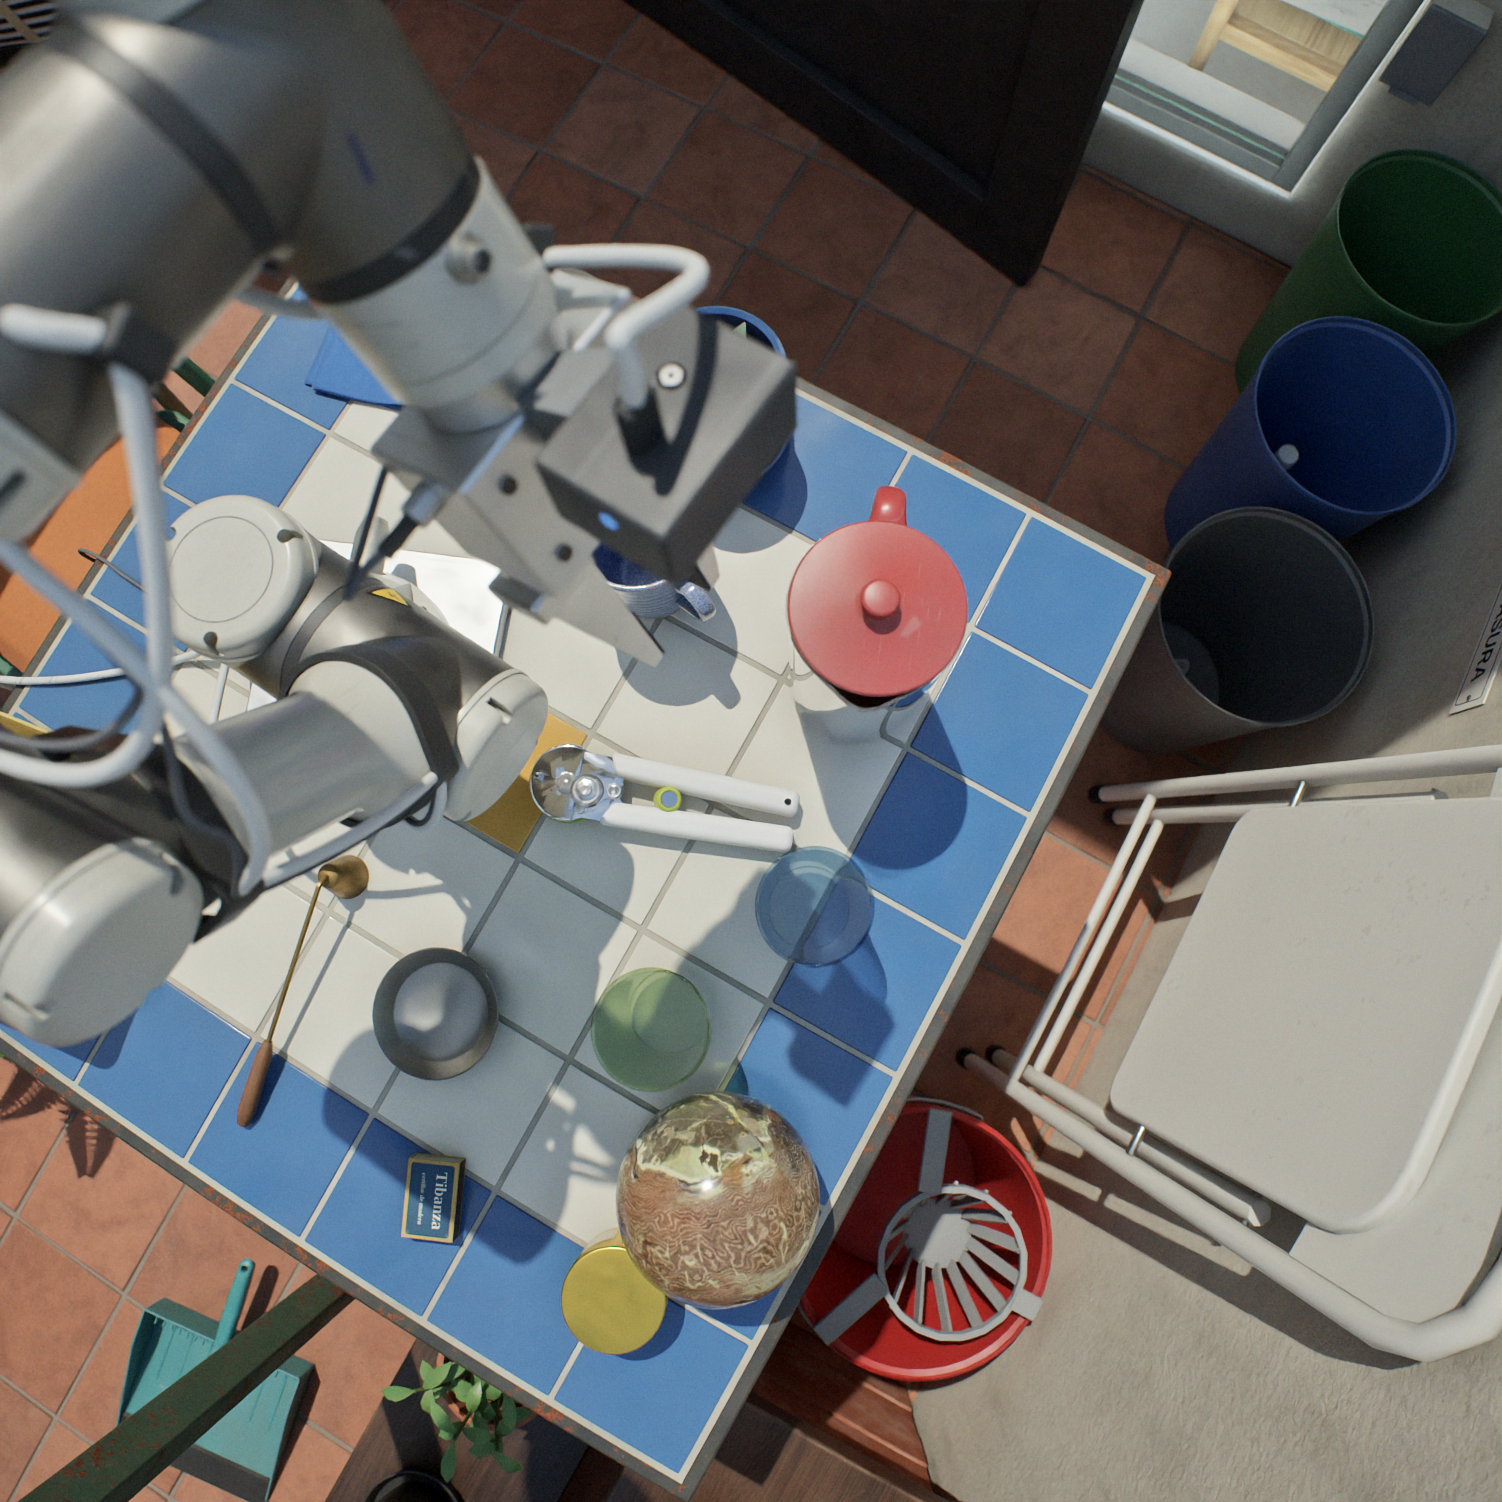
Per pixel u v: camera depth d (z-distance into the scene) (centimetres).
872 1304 104.9
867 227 158.7
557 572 34.1
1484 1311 51.0
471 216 25.7
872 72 143.0
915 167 150.5
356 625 51.7
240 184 20.9
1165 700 118.2
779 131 162.1
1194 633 145.6
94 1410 129.5
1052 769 71.2
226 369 77.5
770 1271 55.0
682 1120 58.0
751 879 69.9
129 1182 134.8
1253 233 155.2
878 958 68.9
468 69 165.2
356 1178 66.7
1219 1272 81.2
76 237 18.8
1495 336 123.8
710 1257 53.7
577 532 34.1
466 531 33.8
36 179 18.3
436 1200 65.0
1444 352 139.5
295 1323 93.4
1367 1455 56.1
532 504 32.0
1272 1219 78.3
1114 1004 138.0
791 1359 119.6
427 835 70.6
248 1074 67.9
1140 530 149.6
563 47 165.9
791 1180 56.5
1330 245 121.0
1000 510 74.3
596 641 72.9
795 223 158.9
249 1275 127.3
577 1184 66.6
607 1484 127.9
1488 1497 47.2
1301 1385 64.8
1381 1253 60.3
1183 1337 80.9
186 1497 127.6
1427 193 125.5
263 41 20.1
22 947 29.1
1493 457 108.4
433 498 31.5
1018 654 72.6
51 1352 130.9
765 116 162.7
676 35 164.4
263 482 75.3
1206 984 92.1
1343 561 112.0
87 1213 134.1
